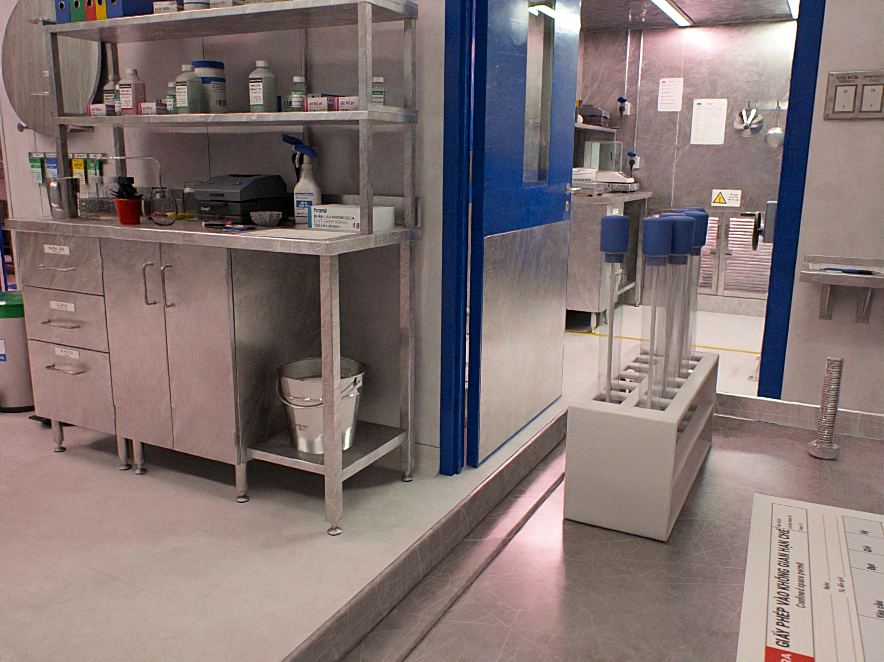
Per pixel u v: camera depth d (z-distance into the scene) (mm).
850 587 373
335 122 2408
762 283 5636
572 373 4106
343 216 2420
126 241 2479
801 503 464
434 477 2737
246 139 2890
